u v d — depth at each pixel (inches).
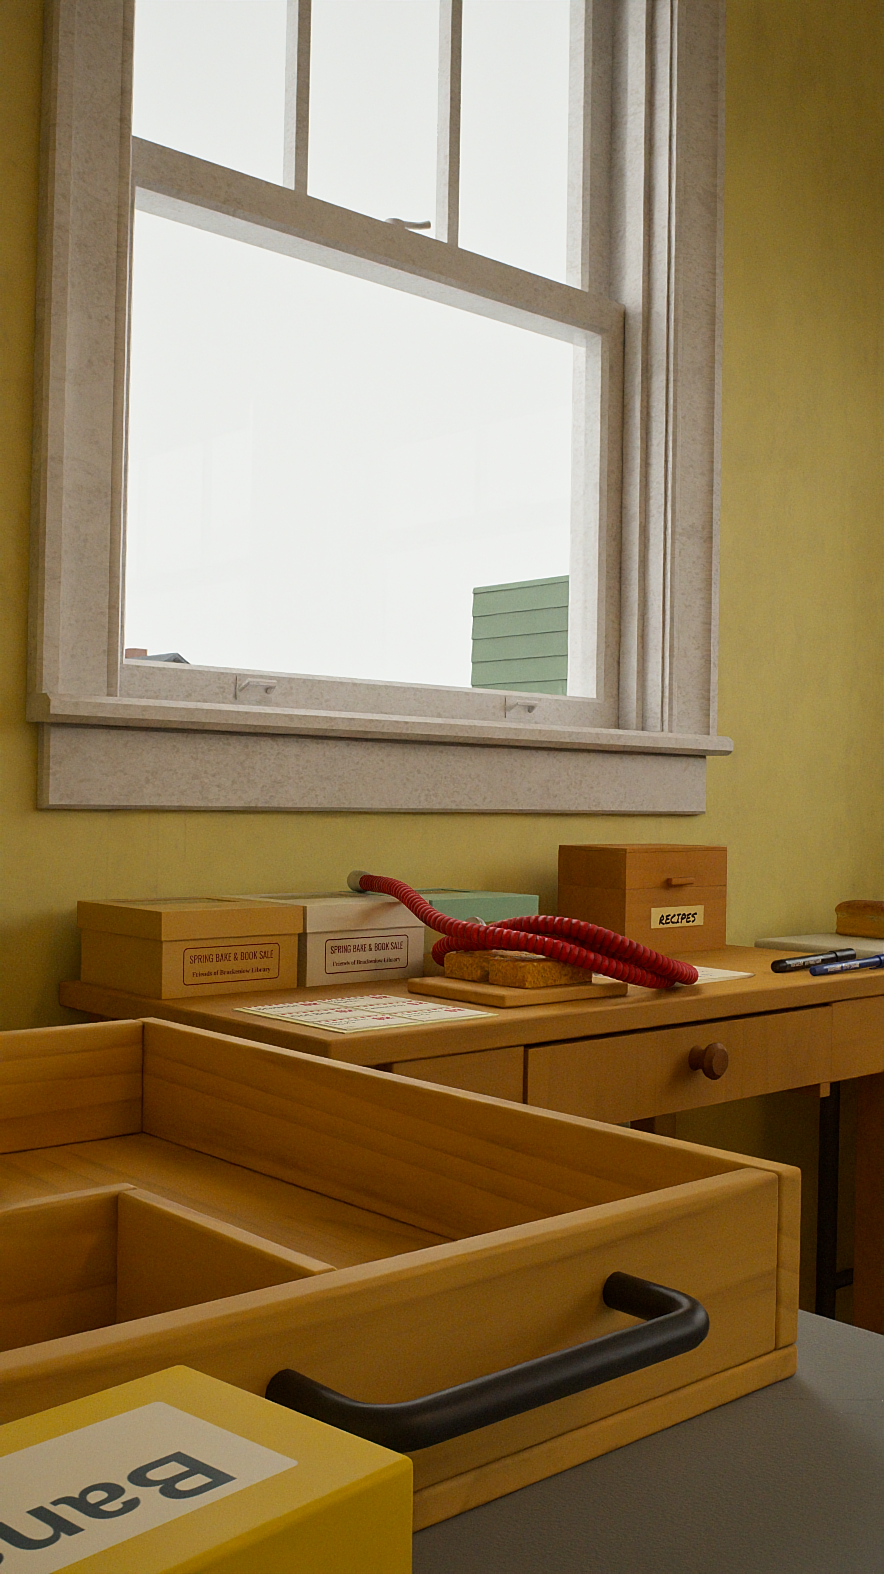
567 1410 15.40
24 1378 11.37
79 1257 16.20
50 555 50.82
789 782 80.70
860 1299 60.94
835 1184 74.80
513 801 65.98
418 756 62.27
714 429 74.82
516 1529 14.18
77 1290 16.19
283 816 58.44
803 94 81.32
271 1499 8.47
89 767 52.17
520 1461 14.95
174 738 54.45
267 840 57.94
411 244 65.70
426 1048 42.49
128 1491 8.53
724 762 76.91
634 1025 48.46
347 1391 13.47
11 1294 15.67
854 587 84.77
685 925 65.29
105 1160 26.62
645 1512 14.56
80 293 51.73
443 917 50.67
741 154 77.63
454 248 67.41
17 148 50.77
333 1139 24.33
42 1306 15.91
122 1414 9.60
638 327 74.34
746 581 78.06
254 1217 23.22
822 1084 55.85
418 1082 23.16
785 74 80.21
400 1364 13.88
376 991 50.41
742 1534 14.14
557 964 48.95
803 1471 15.51
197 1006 46.08
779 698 80.05
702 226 74.55
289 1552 8.26
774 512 79.66
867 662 85.70
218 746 55.72
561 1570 13.42
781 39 79.96
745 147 77.86
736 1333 17.30
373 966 53.25
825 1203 74.76
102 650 52.62
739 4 77.49
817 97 82.21
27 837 51.26
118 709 51.58
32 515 51.12
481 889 65.54
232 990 49.27
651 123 74.52
